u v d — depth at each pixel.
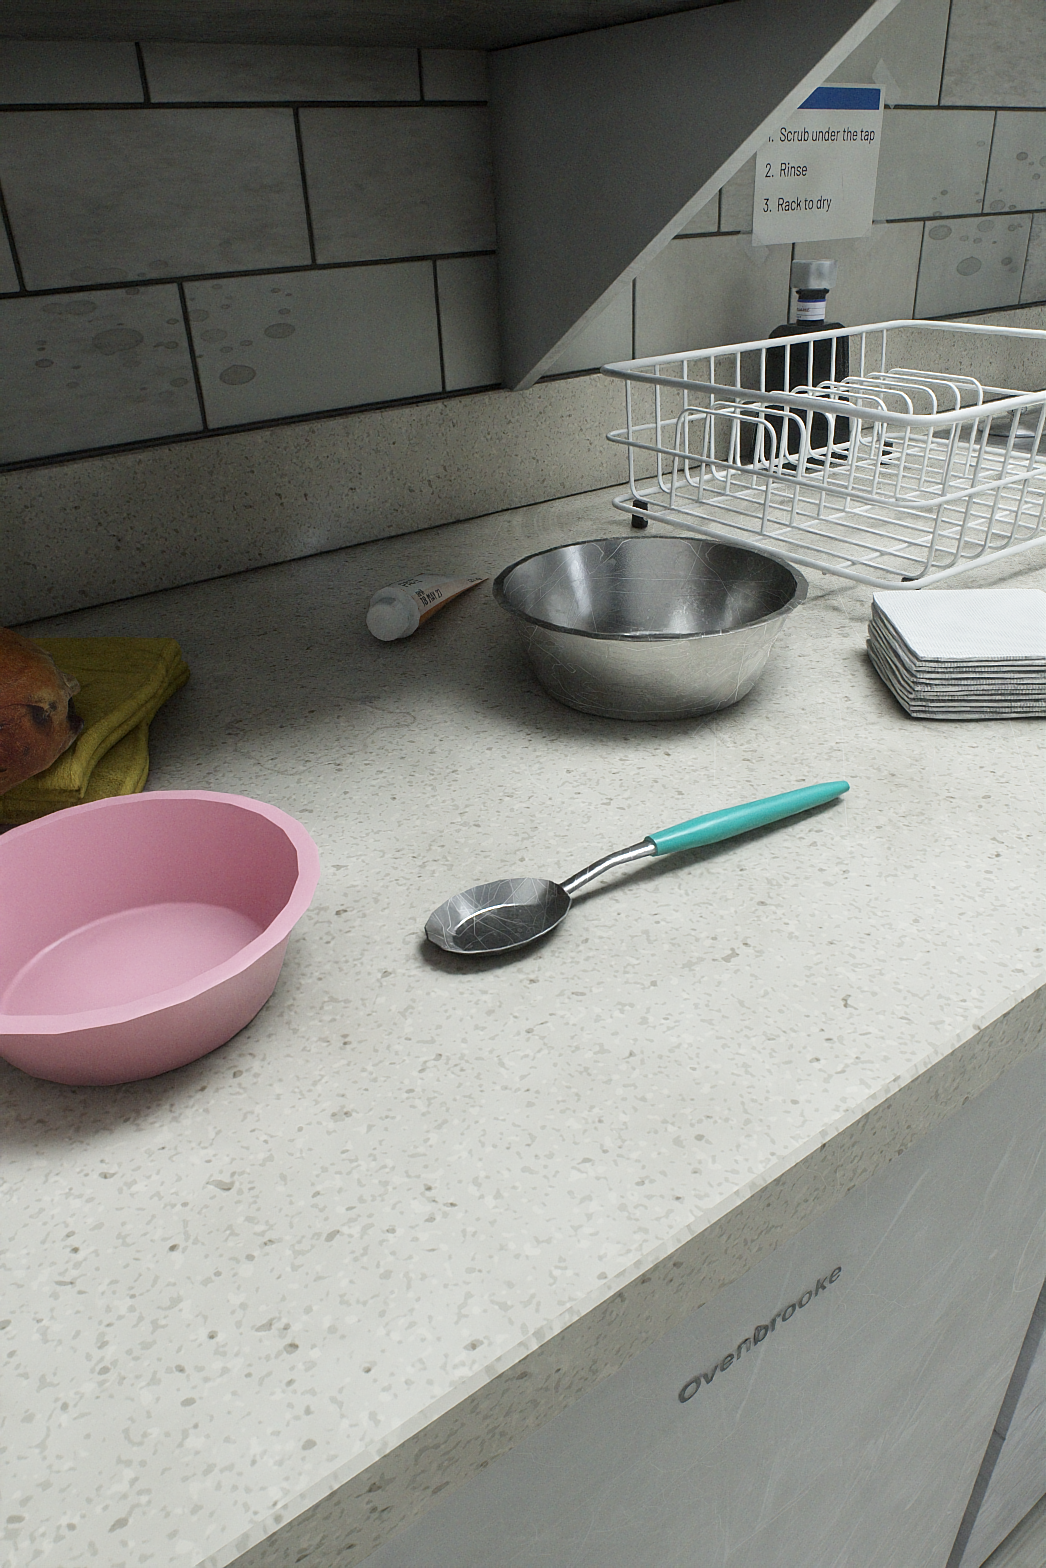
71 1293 0.275
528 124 0.751
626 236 0.709
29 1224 0.294
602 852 0.446
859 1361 0.488
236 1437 0.241
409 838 0.462
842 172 1.001
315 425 0.785
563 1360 0.270
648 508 0.907
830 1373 0.471
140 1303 0.272
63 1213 0.297
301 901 0.349
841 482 0.867
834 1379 0.477
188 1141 0.318
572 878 0.410
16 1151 0.317
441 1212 0.293
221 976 0.318
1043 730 0.526
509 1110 0.324
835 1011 0.356
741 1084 0.330
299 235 0.735
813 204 0.995
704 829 0.430
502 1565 0.353
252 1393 0.250
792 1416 0.464
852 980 0.370
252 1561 0.225
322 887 0.432
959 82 1.046
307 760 0.529
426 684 0.604
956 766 0.498
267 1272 0.278
